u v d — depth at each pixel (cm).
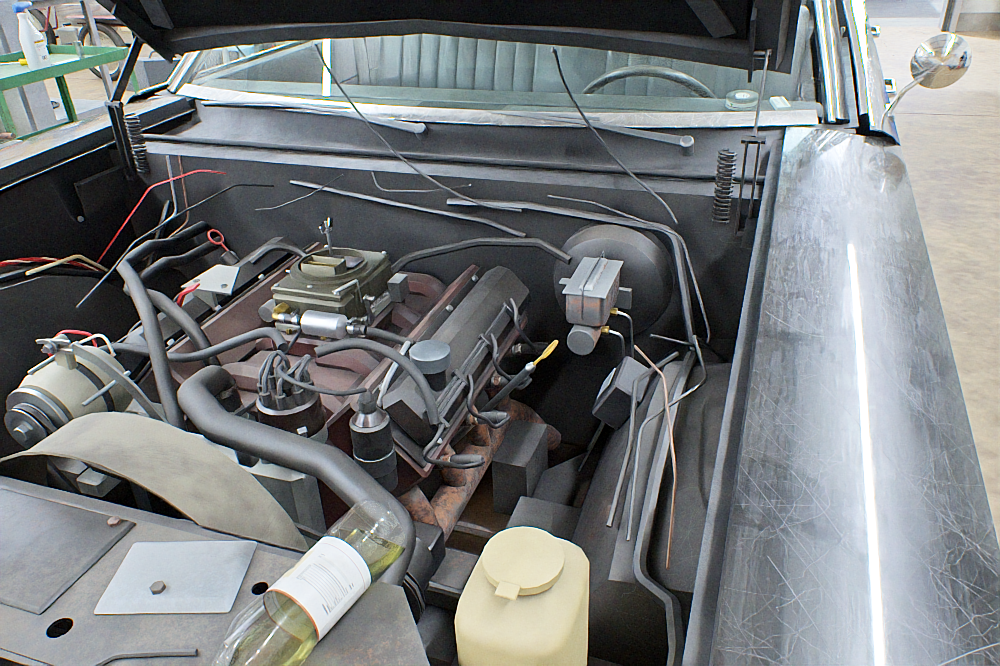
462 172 159.2
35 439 117.7
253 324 147.6
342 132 185.7
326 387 127.5
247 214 179.9
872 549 67.1
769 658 59.2
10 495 93.9
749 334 98.2
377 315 145.9
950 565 66.5
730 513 73.0
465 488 138.3
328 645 73.9
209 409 105.1
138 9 174.2
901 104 533.2
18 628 77.4
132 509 93.9
